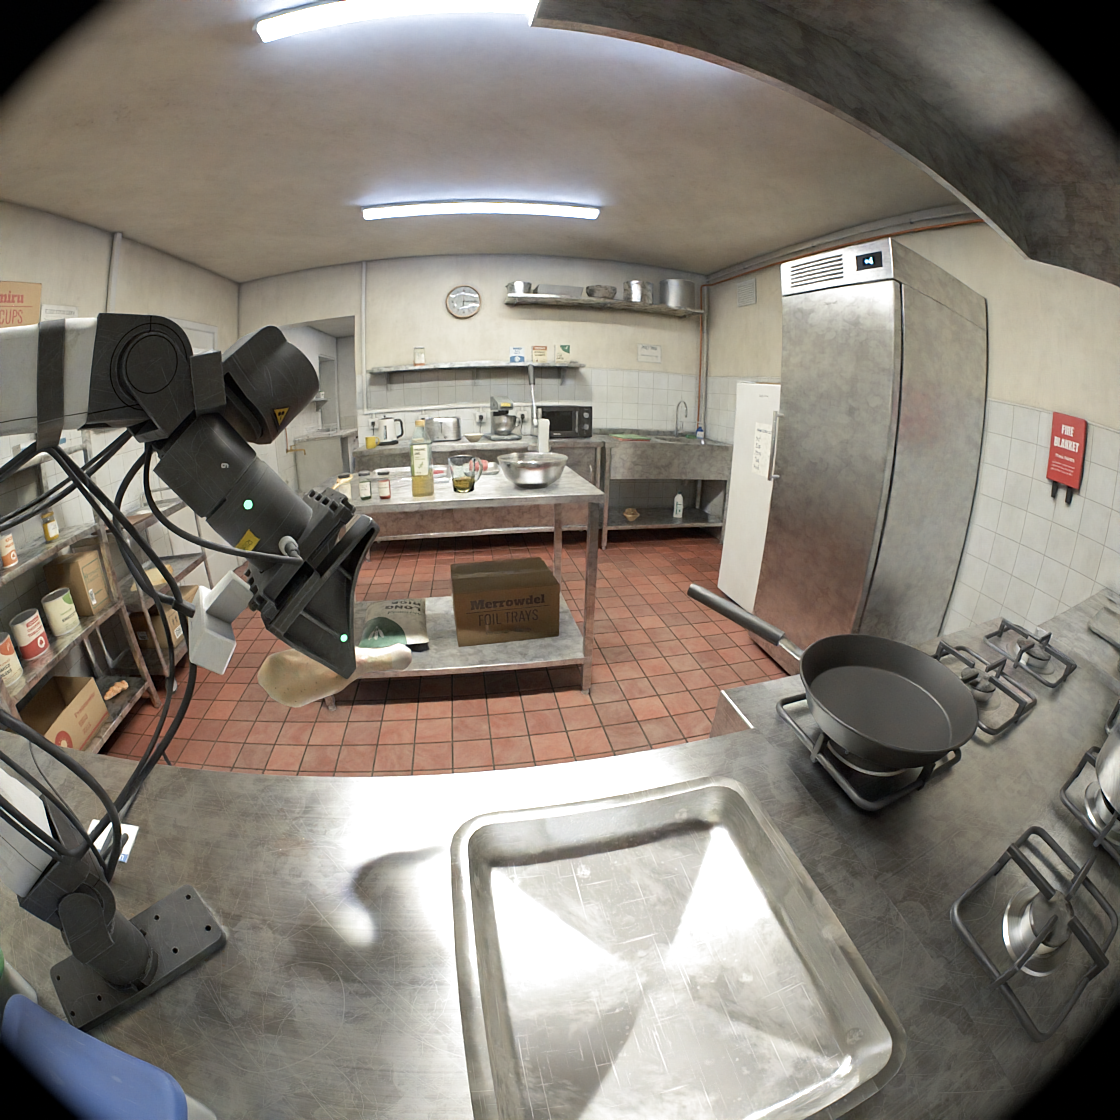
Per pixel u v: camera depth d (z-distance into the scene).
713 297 3.683
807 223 2.029
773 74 0.372
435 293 3.414
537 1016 0.207
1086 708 0.385
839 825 0.361
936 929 0.212
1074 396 0.858
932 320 1.180
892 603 1.613
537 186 2.039
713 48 0.351
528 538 4.148
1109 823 0.163
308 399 0.281
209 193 1.360
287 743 1.614
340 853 0.329
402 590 3.069
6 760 0.092
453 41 0.754
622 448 3.565
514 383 3.818
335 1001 0.199
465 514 3.595
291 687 0.296
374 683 2.059
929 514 1.490
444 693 2.014
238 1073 0.115
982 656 0.606
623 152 1.591
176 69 0.426
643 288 3.399
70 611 1.184
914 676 0.497
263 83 0.718
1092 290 0.570
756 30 0.326
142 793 0.332
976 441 1.417
